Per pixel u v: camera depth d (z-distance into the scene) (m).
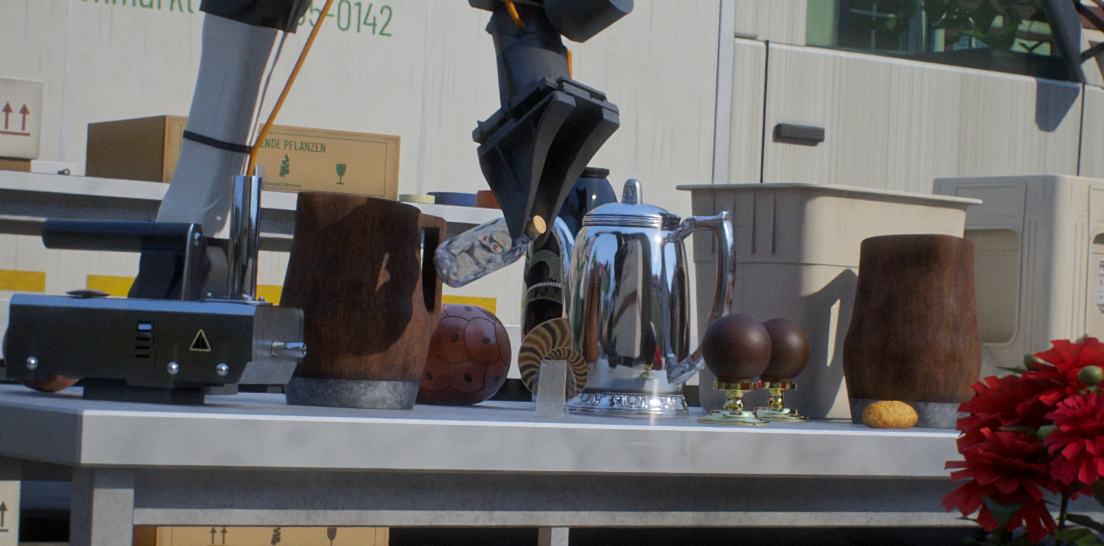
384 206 2.301
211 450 1.969
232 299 2.166
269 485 2.044
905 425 2.455
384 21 6.578
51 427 1.947
